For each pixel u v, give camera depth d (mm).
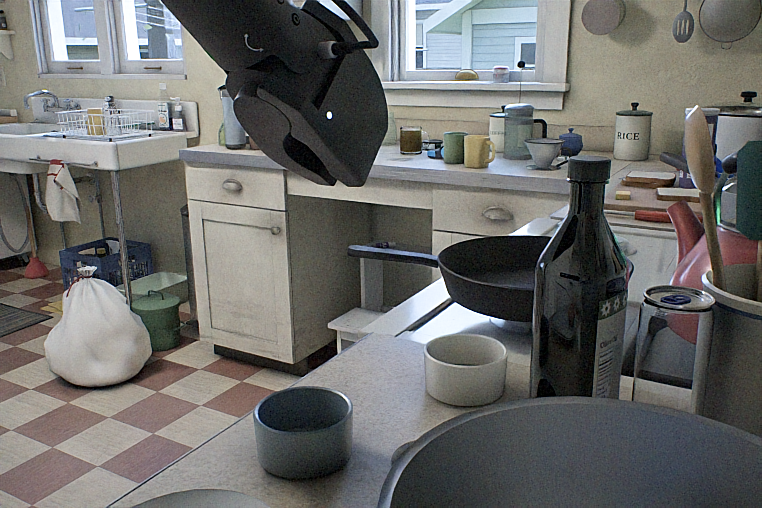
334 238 2889
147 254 3813
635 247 1351
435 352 781
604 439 489
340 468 620
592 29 2391
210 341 2957
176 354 3079
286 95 452
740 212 642
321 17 477
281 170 2545
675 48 2359
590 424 490
